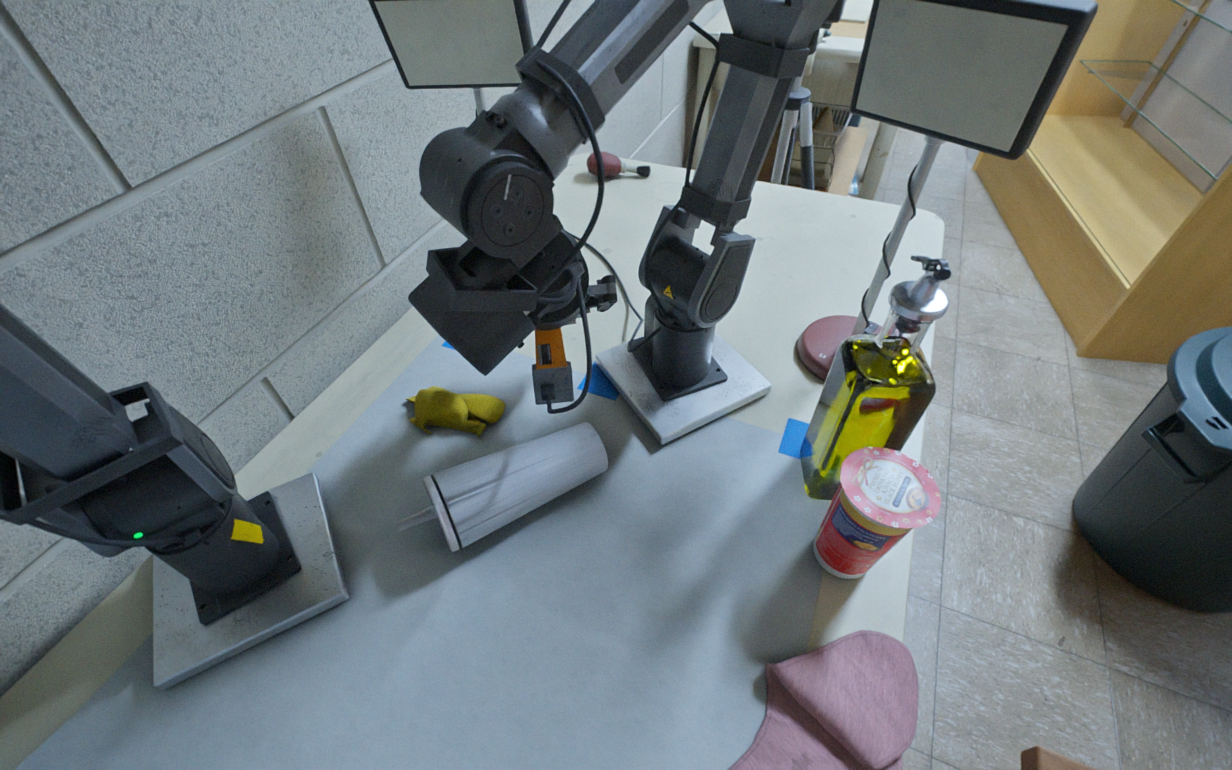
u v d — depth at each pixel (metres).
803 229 0.841
